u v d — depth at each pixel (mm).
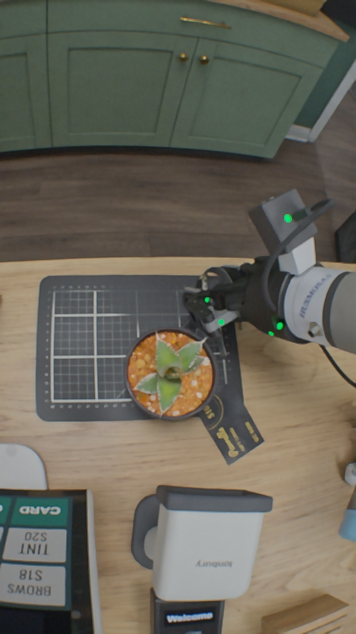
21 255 1230
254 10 751
